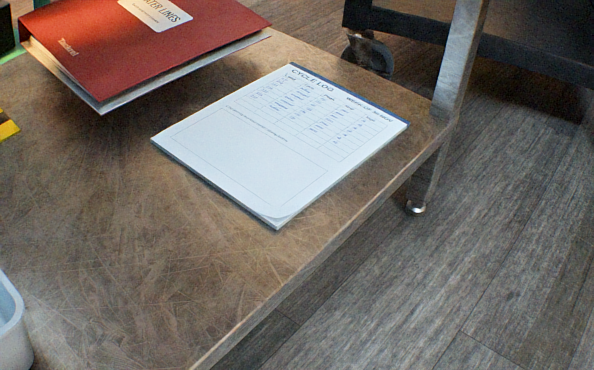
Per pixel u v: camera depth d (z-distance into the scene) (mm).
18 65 834
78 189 635
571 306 819
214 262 577
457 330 777
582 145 1162
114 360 478
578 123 1230
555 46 1084
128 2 828
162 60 747
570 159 1116
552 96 1308
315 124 757
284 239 610
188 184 659
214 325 520
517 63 1074
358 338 757
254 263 581
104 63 720
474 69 1354
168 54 759
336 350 740
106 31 768
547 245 918
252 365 711
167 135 713
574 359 742
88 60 718
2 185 627
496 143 1126
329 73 872
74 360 471
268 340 742
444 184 1013
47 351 473
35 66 833
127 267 560
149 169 672
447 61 752
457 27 715
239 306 539
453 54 740
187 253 582
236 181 660
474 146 1109
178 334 508
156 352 491
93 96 676
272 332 753
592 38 1165
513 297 828
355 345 748
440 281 843
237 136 723
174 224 610
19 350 423
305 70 858
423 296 819
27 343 435
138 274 555
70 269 548
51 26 753
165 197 640
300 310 784
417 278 844
